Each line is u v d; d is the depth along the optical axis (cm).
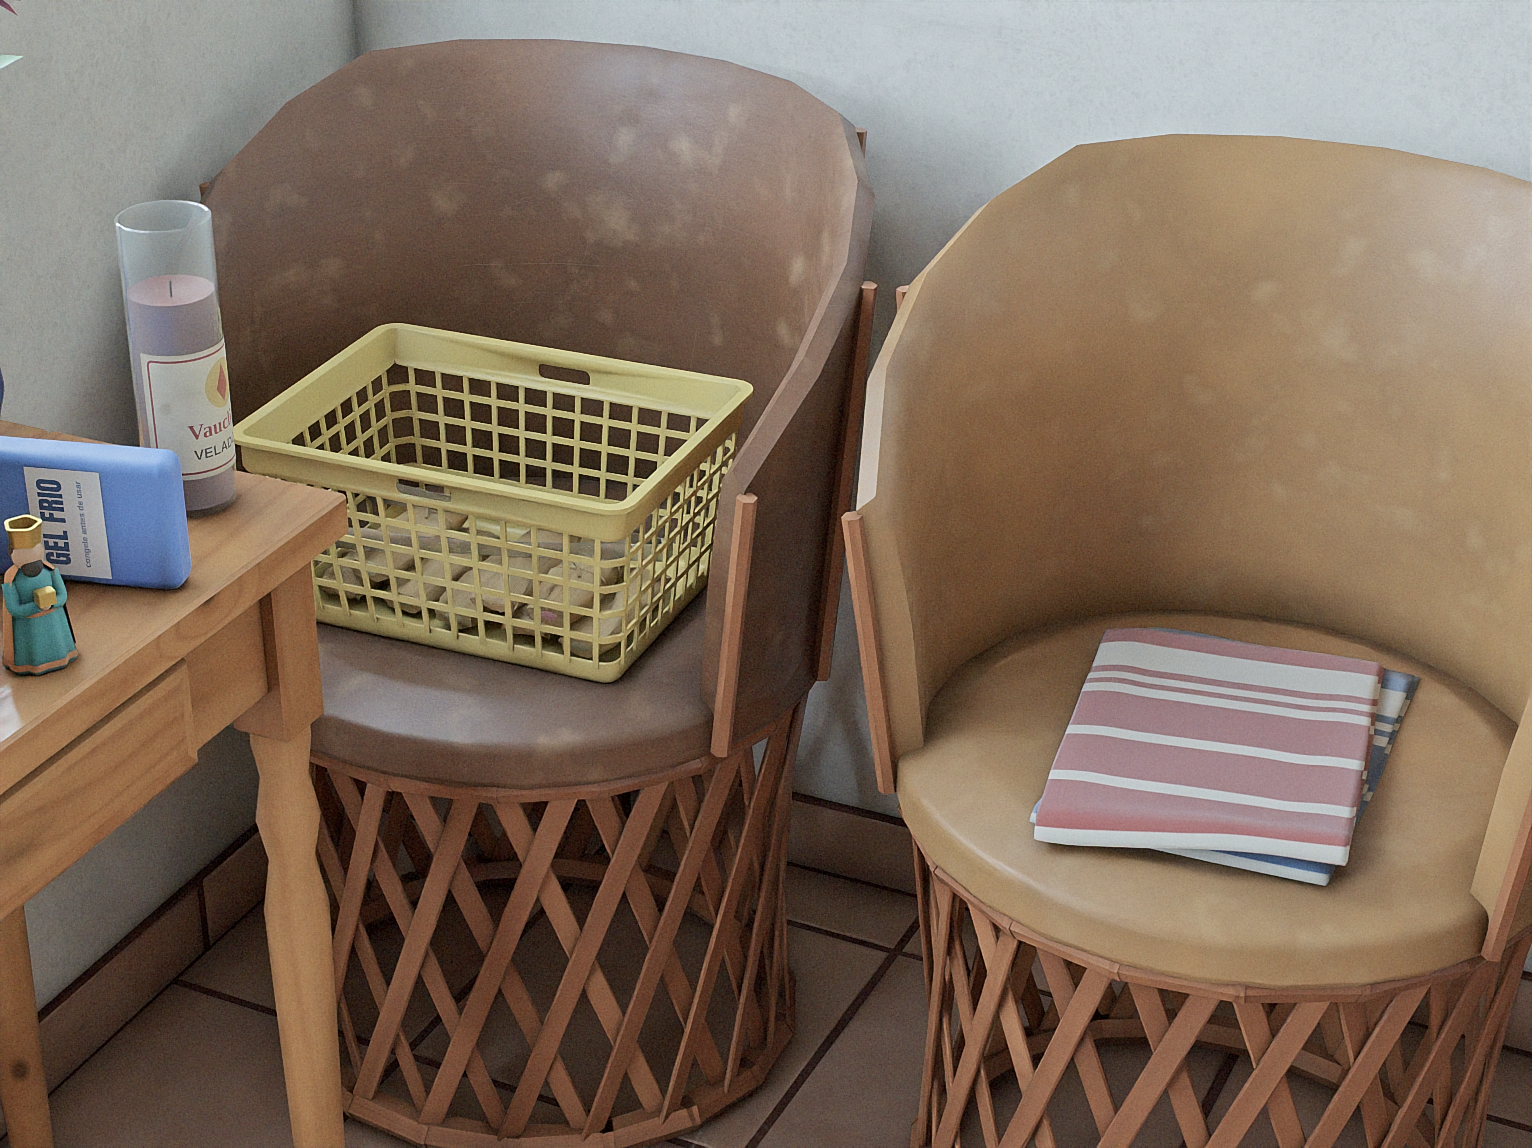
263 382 229.2
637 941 256.7
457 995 249.3
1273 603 222.6
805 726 260.9
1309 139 208.2
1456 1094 199.6
